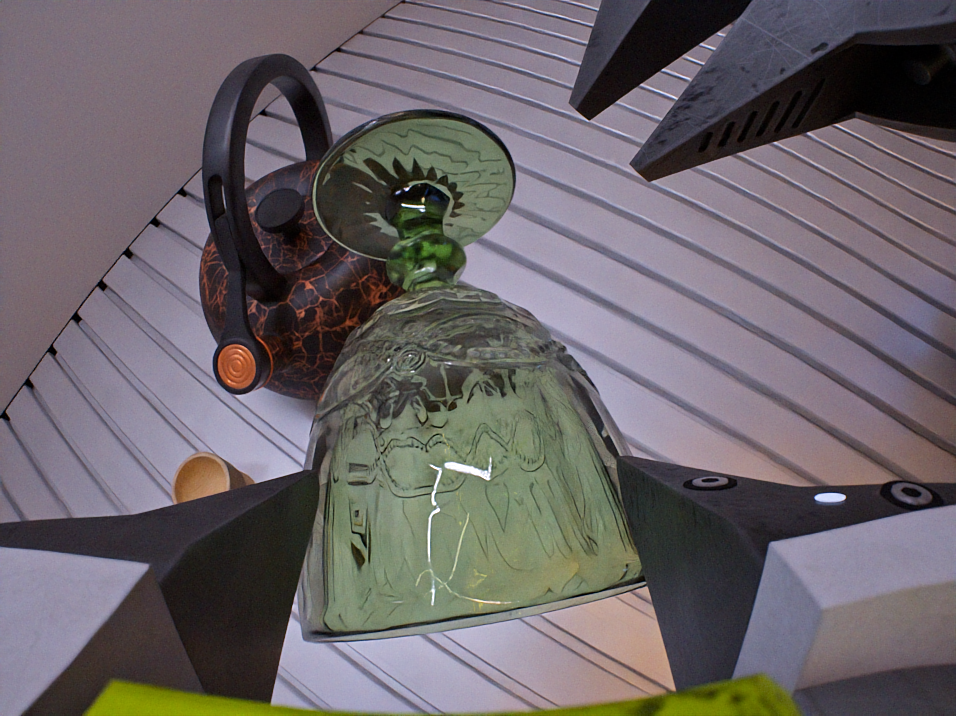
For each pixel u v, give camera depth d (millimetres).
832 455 352
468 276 448
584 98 96
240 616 66
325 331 315
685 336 405
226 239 258
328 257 321
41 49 338
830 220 438
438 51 590
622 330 413
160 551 54
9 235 385
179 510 72
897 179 453
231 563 66
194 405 426
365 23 633
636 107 517
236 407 434
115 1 363
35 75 343
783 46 65
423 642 335
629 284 429
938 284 398
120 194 475
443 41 599
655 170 91
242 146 248
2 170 356
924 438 356
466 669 325
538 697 323
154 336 476
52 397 449
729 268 436
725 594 56
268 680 71
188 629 52
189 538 58
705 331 405
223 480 370
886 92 73
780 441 363
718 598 58
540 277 440
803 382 379
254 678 66
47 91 356
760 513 58
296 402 417
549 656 323
